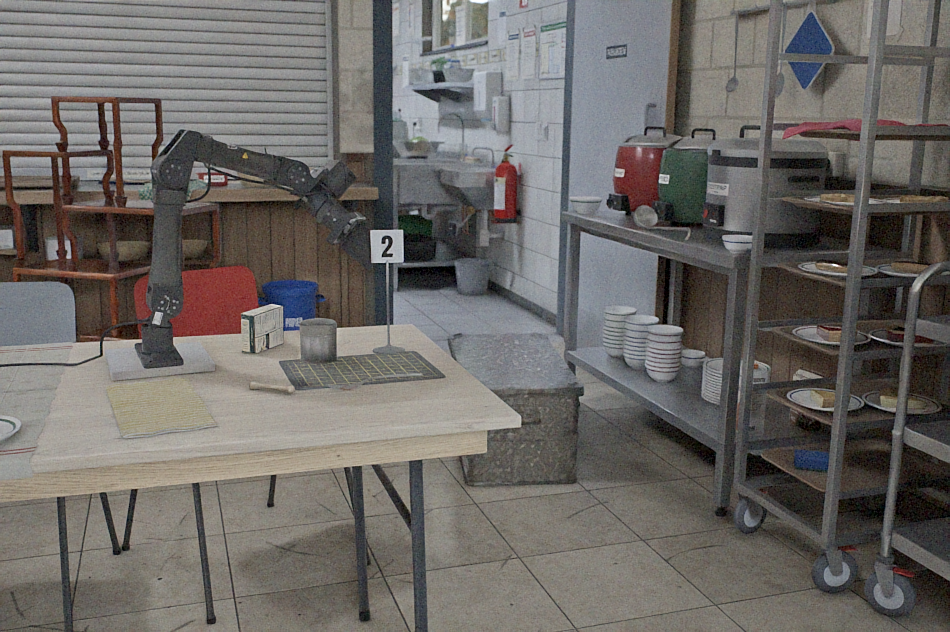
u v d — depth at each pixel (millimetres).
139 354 1915
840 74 3230
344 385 1801
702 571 2660
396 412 1657
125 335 3721
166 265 1887
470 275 6573
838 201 2550
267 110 4781
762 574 2648
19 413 1620
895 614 2413
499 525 2936
